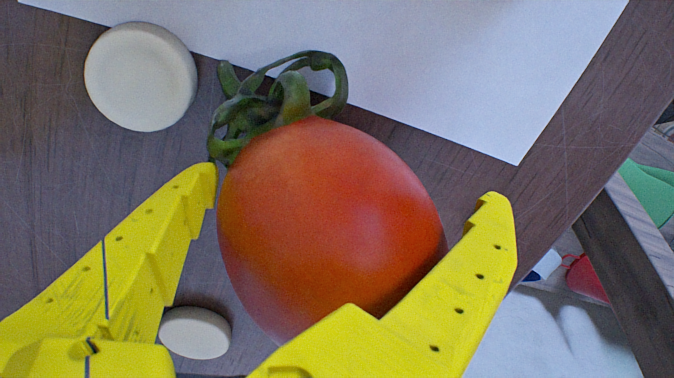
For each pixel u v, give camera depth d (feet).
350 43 0.427
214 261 0.610
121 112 0.440
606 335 2.501
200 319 0.652
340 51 0.432
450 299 0.266
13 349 0.207
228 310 0.676
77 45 0.420
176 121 0.448
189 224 0.367
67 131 0.482
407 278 0.324
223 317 0.687
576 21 0.407
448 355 0.233
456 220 0.568
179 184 0.359
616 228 0.901
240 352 0.747
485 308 0.263
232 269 0.358
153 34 0.392
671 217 1.904
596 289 2.176
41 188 0.531
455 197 0.545
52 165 0.510
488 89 0.456
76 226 0.571
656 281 0.765
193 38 0.421
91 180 0.525
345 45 0.428
